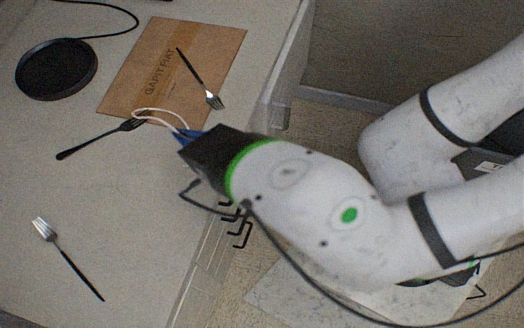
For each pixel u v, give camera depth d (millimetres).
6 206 866
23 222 852
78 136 931
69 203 871
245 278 1680
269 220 493
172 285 808
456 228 500
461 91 647
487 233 497
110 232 848
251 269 1695
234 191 539
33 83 969
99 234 846
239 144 571
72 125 942
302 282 1662
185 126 936
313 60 1713
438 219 508
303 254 1706
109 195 878
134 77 985
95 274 813
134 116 862
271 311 1616
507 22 1230
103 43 1032
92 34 1044
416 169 715
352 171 481
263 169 505
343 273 529
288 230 478
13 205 867
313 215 453
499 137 1664
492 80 613
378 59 1602
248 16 1061
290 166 485
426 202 529
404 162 724
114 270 817
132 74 989
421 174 705
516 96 605
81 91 977
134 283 808
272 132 1310
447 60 1497
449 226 502
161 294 800
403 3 1292
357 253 497
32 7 1090
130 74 989
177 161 908
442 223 505
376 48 1544
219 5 1077
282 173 482
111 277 812
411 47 1486
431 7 1273
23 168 901
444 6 1252
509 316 1597
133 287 805
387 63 1611
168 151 917
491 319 1596
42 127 940
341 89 1863
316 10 1430
